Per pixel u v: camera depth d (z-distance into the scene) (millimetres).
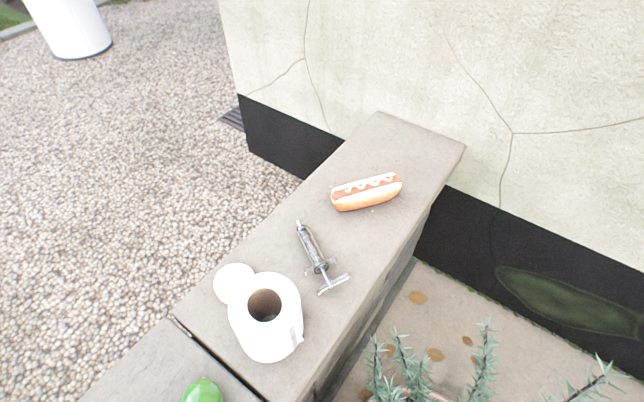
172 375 500
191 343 531
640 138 625
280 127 1265
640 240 741
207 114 1708
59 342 977
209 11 2593
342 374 1010
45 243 1204
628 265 793
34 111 1741
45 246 1195
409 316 1122
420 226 1024
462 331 1088
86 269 1134
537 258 937
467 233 1036
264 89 1185
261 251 640
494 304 1147
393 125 891
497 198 895
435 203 1038
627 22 539
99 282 1102
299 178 1406
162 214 1287
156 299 1063
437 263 1214
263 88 1185
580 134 682
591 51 589
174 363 511
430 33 733
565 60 620
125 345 971
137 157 1500
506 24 640
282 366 508
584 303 936
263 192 1357
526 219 882
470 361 1029
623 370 1003
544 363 1023
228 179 1406
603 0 540
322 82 1006
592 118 652
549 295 994
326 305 570
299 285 594
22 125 1664
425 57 773
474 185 913
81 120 1686
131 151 1527
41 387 900
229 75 1957
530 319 1107
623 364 989
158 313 1033
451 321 1110
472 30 681
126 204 1321
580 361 1026
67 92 1857
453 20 690
